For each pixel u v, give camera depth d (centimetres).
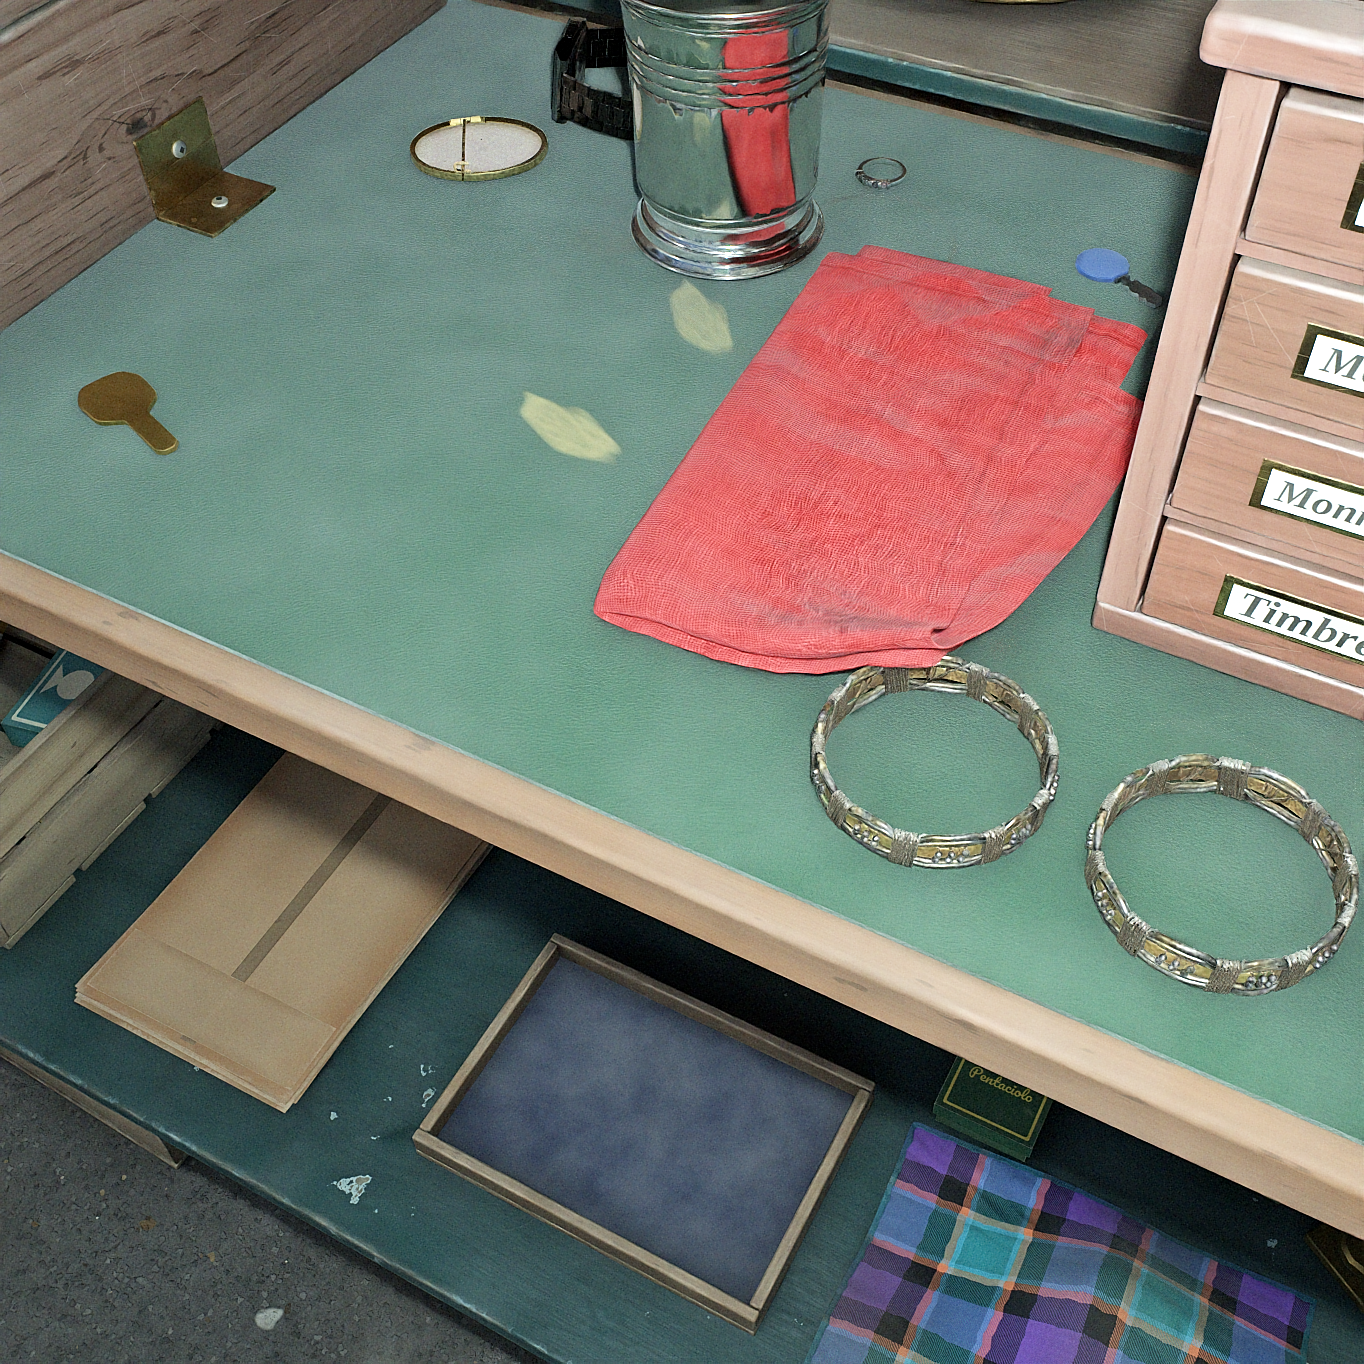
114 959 107.9
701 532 49.0
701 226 58.7
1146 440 41.9
